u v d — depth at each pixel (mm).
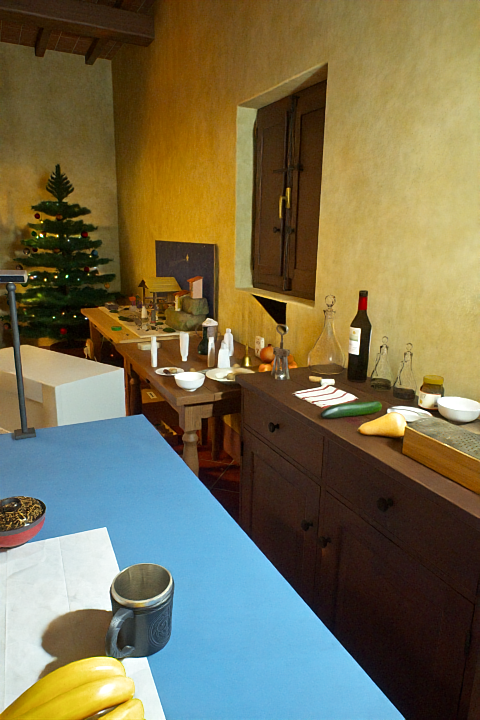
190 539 1057
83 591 898
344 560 1375
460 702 1043
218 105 2824
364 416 1446
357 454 1241
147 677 728
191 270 3358
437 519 1052
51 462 1395
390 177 1693
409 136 1602
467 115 1407
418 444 1152
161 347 2664
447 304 1530
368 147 1774
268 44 2297
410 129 1595
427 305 1601
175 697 698
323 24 1932
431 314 1590
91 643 786
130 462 1405
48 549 1015
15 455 1434
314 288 2333
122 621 707
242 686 717
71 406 2030
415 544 1117
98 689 609
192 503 1198
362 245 1851
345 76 1847
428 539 1081
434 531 1063
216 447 3057
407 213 1640
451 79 1442
